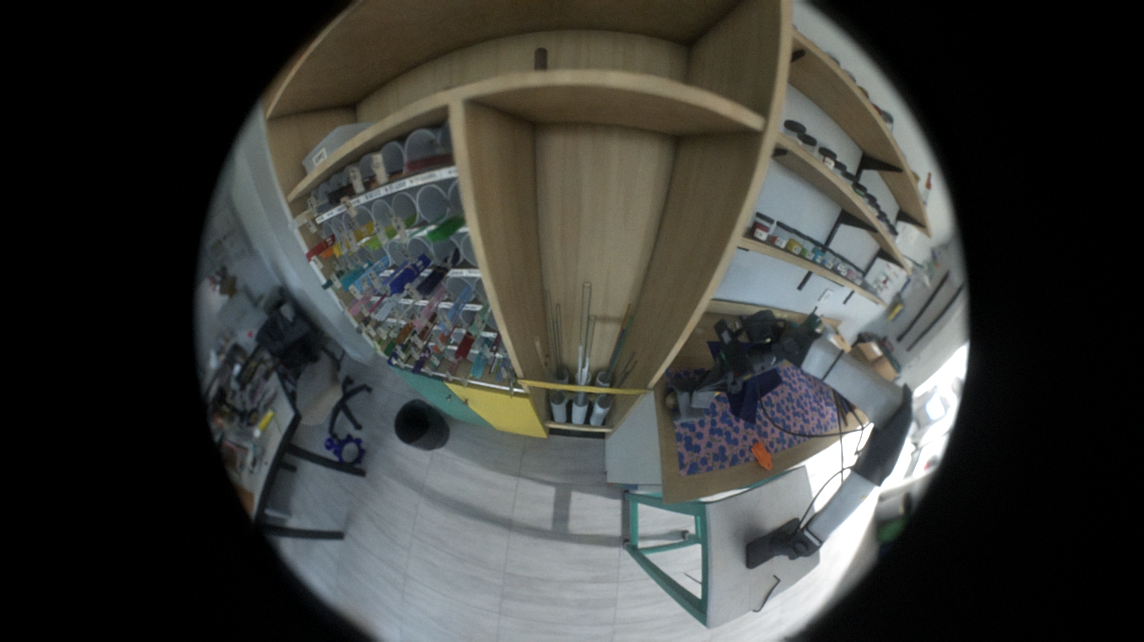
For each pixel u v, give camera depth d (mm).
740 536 200
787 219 418
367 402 1048
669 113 174
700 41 127
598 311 750
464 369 612
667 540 653
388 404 1092
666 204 444
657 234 517
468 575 430
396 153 216
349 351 1200
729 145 179
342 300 375
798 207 378
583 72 109
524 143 312
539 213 504
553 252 590
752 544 171
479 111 154
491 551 577
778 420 379
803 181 317
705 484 299
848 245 381
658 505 480
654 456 408
